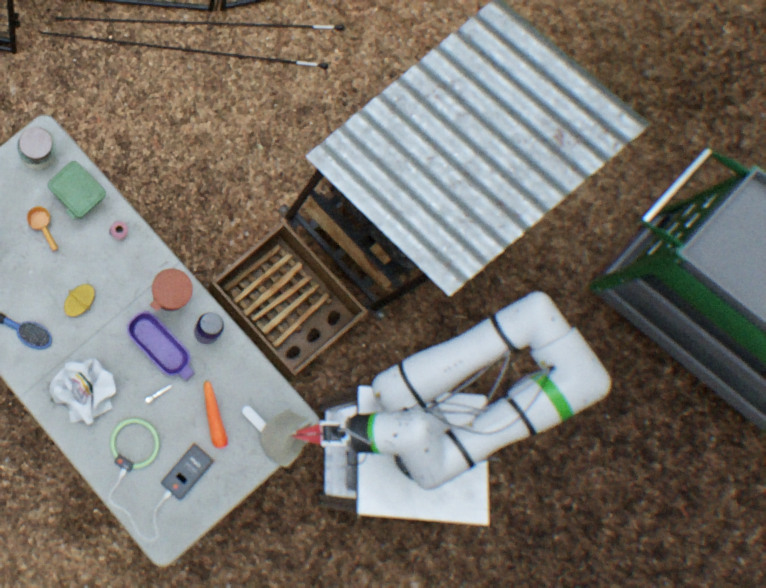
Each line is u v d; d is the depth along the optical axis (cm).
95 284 379.4
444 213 363.2
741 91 463.2
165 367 372.4
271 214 457.7
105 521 434.3
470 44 379.7
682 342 435.3
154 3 475.4
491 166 365.4
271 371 371.8
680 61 466.6
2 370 374.2
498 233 359.3
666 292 415.2
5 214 385.3
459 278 355.4
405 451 323.4
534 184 362.5
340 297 441.5
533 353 333.1
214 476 365.3
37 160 387.4
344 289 430.6
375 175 369.2
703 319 412.9
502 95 373.4
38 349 375.3
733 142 458.9
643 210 454.1
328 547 430.2
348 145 373.2
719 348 402.7
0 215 385.3
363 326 447.2
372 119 375.8
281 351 442.1
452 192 365.0
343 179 370.0
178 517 362.9
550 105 370.5
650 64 466.6
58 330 376.5
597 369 327.0
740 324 379.2
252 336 440.1
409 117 374.7
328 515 432.6
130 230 382.9
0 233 383.9
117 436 368.7
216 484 364.7
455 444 327.8
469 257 356.9
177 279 363.6
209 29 474.9
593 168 362.1
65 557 431.9
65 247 382.3
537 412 325.9
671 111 462.3
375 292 449.9
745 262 376.6
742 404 423.6
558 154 364.3
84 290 376.4
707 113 461.7
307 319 444.5
